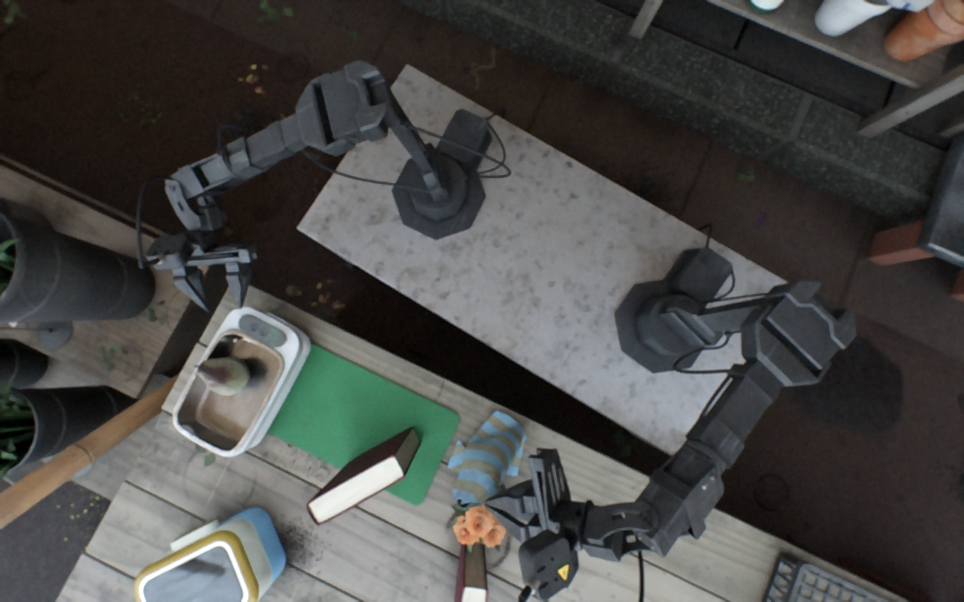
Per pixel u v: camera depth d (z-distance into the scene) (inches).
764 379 19.96
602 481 33.64
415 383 34.40
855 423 54.30
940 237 49.37
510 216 39.26
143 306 41.34
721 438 18.74
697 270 36.66
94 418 42.19
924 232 49.32
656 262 38.88
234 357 31.71
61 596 32.33
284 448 33.74
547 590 16.23
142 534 32.91
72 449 32.07
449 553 32.99
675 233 39.21
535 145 40.09
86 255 34.37
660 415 37.29
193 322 50.05
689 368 37.78
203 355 31.58
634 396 37.46
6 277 34.74
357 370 34.34
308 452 33.57
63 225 42.88
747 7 46.77
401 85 40.67
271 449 33.72
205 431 31.73
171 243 24.51
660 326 34.96
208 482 33.38
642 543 18.51
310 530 33.03
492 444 29.90
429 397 34.28
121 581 32.49
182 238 24.81
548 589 16.25
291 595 32.49
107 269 36.18
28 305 30.24
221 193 27.69
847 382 54.89
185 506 33.16
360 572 32.71
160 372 48.42
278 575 32.64
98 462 47.76
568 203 39.45
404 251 38.79
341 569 32.72
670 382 37.63
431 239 38.95
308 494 33.34
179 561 28.13
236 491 33.32
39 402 37.33
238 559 28.20
